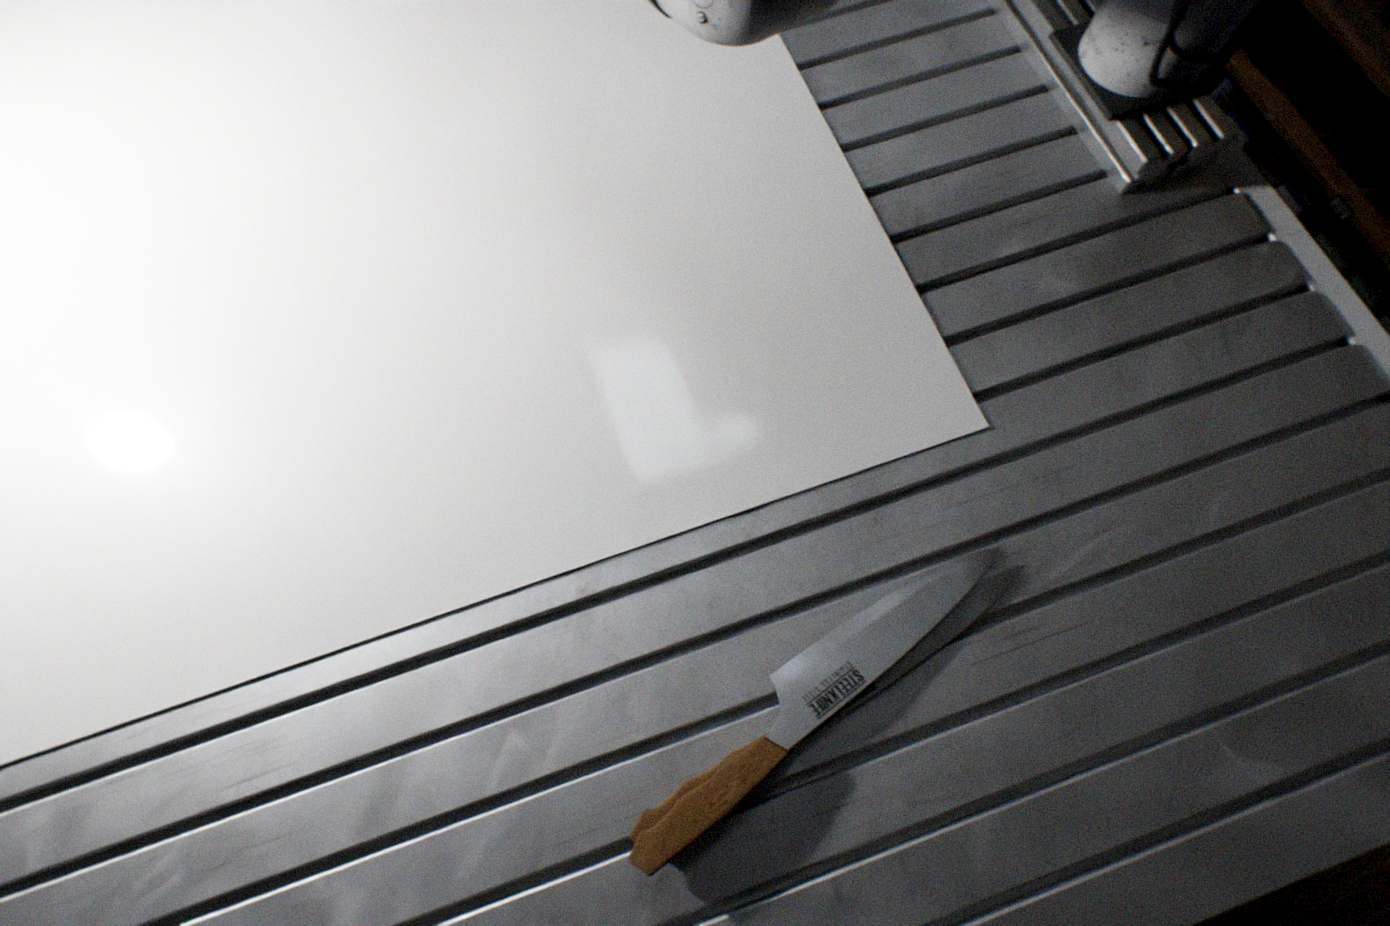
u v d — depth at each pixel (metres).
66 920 0.441
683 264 0.588
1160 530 0.506
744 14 0.335
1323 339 0.553
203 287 0.593
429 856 0.448
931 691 0.474
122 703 0.482
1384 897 1.180
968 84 0.648
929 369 0.550
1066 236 0.591
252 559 0.513
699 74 0.658
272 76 0.671
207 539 0.519
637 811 0.454
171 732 0.477
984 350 0.558
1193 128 0.575
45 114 0.662
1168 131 0.574
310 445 0.542
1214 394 0.540
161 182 0.632
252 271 0.597
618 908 0.436
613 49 0.671
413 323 0.576
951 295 0.575
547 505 0.521
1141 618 0.486
